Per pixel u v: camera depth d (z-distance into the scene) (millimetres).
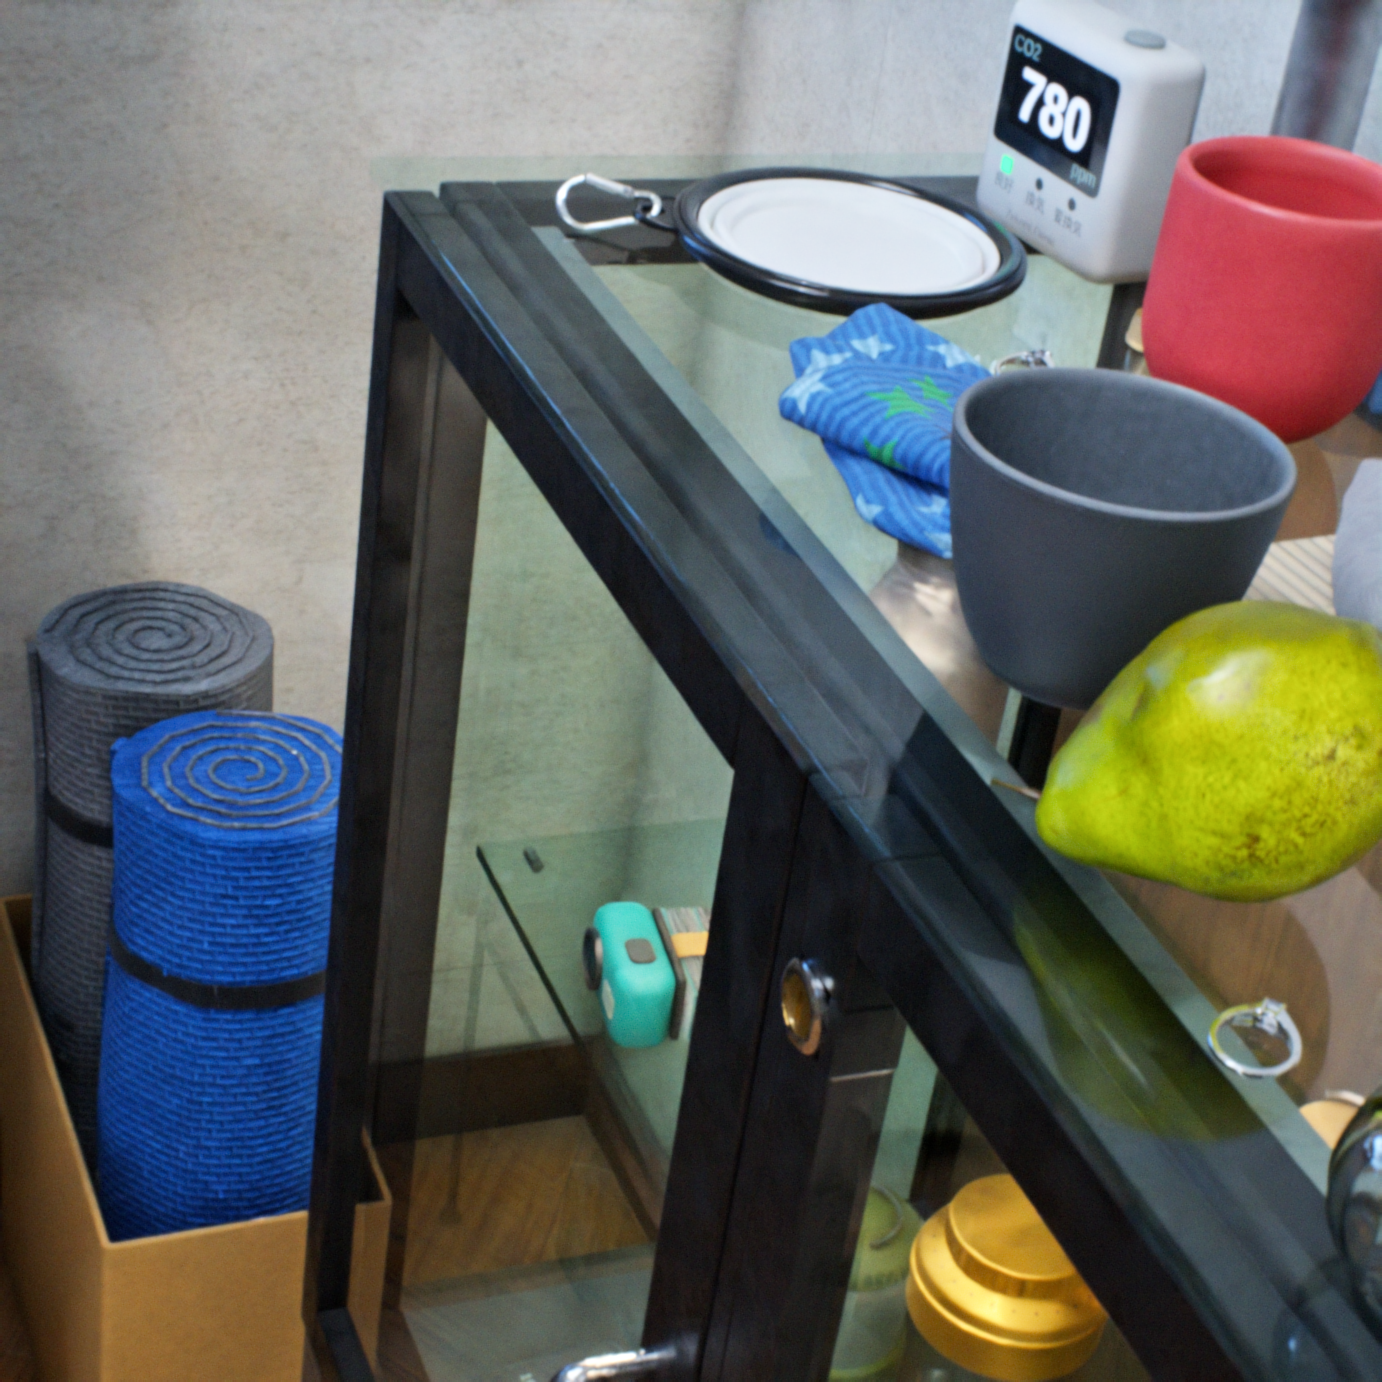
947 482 776
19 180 1447
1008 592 684
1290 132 928
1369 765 601
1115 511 655
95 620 1499
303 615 1658
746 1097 744
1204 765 602
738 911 736
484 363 903
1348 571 759
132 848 1362
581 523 827
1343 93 916
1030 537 669
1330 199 881
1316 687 598
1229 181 881
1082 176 964
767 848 713
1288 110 926
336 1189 1222
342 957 1154
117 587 1538
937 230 988
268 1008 1389
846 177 1010
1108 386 731
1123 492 739
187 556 1606
